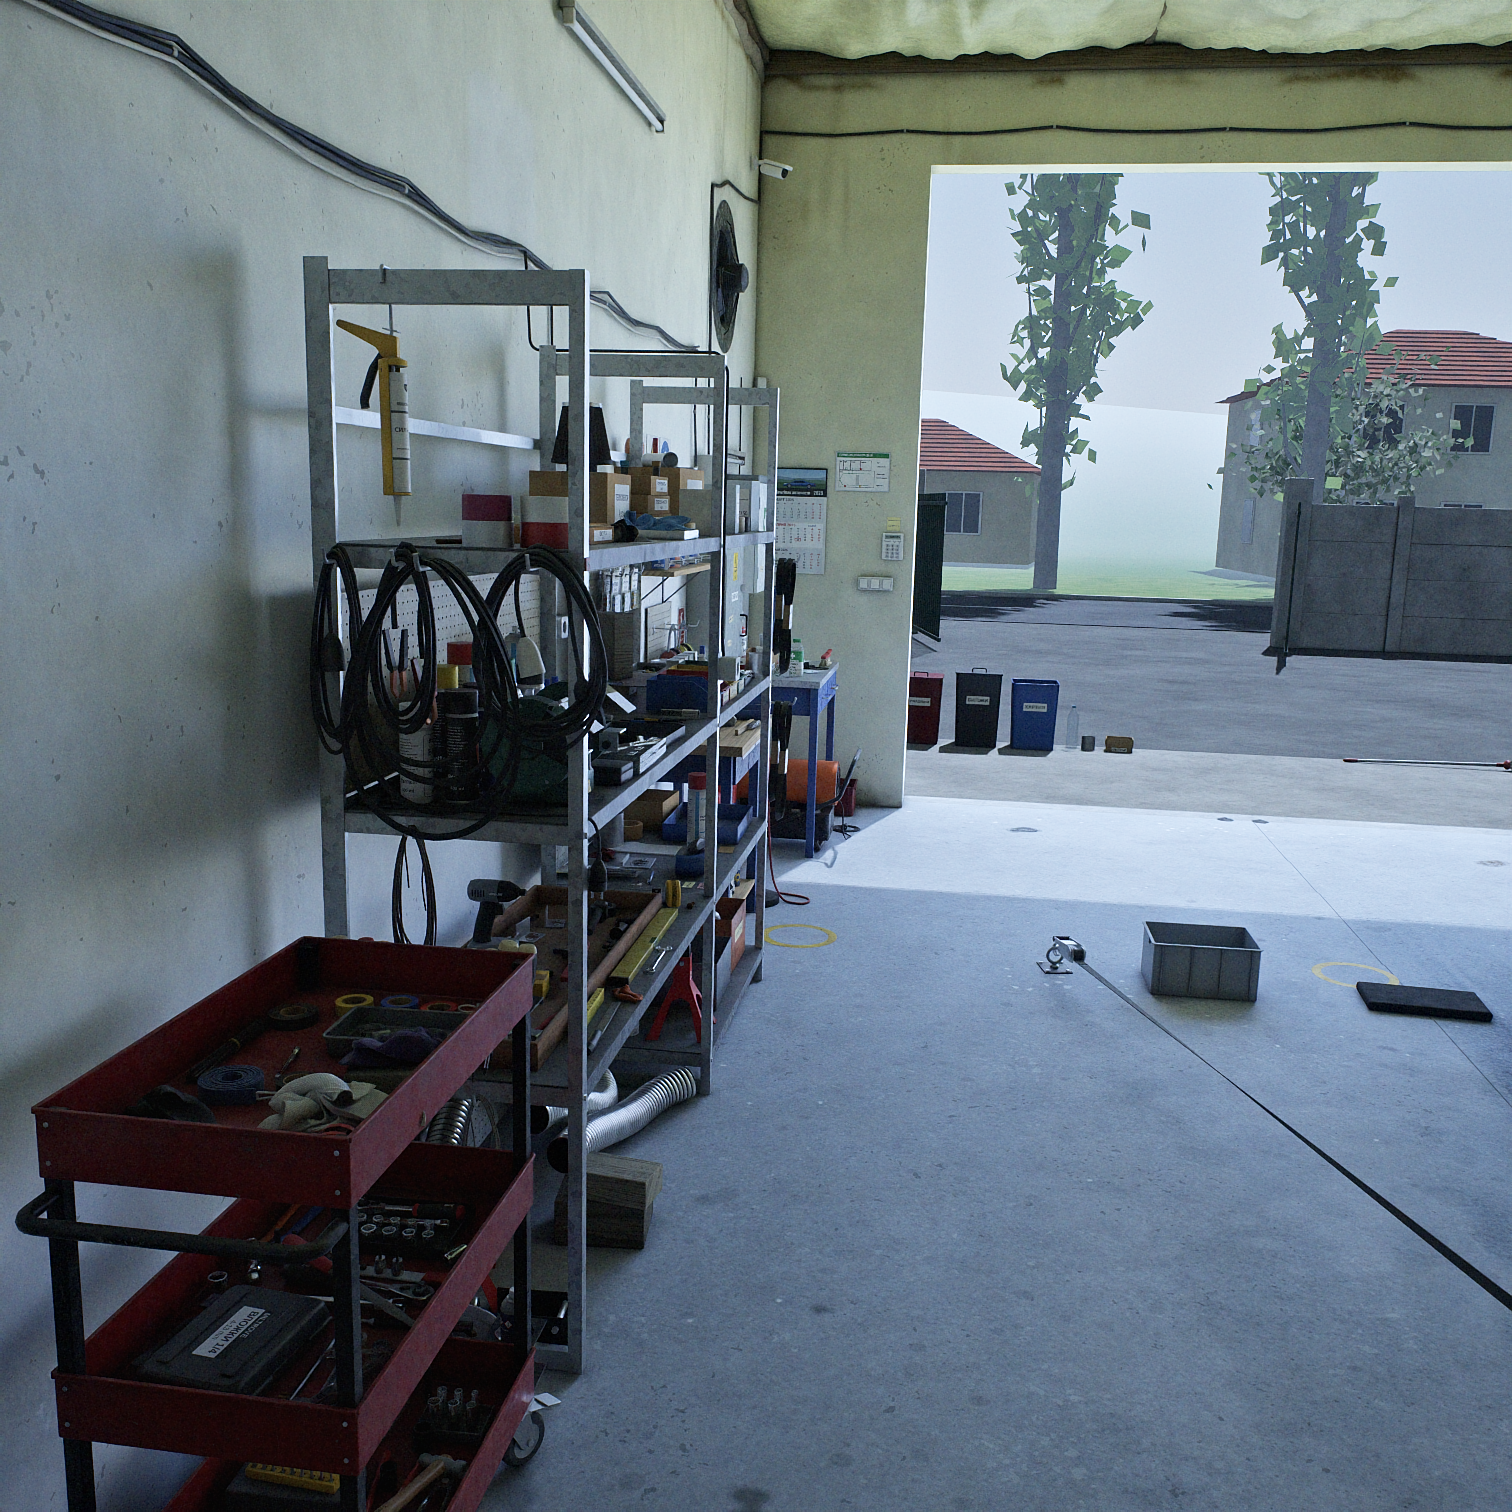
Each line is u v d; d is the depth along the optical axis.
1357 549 18.772
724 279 6.796
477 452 3.611
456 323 3.421
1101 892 6.511
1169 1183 3.693
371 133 2.900
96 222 2.025
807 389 7.872
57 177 1.936
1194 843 7.538
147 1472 2.333
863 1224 3.438
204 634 2.369
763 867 5.094
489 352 3.659
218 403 2.374
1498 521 18.455
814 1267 3.238
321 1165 1.698
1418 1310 3.131
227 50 2.344
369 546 2.576
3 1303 1.949
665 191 5.524
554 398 3.863
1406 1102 4.251
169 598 2.260
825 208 7.685
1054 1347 2.954
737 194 7.079
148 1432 1.806
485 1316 2.788
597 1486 2.500
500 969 2.398
